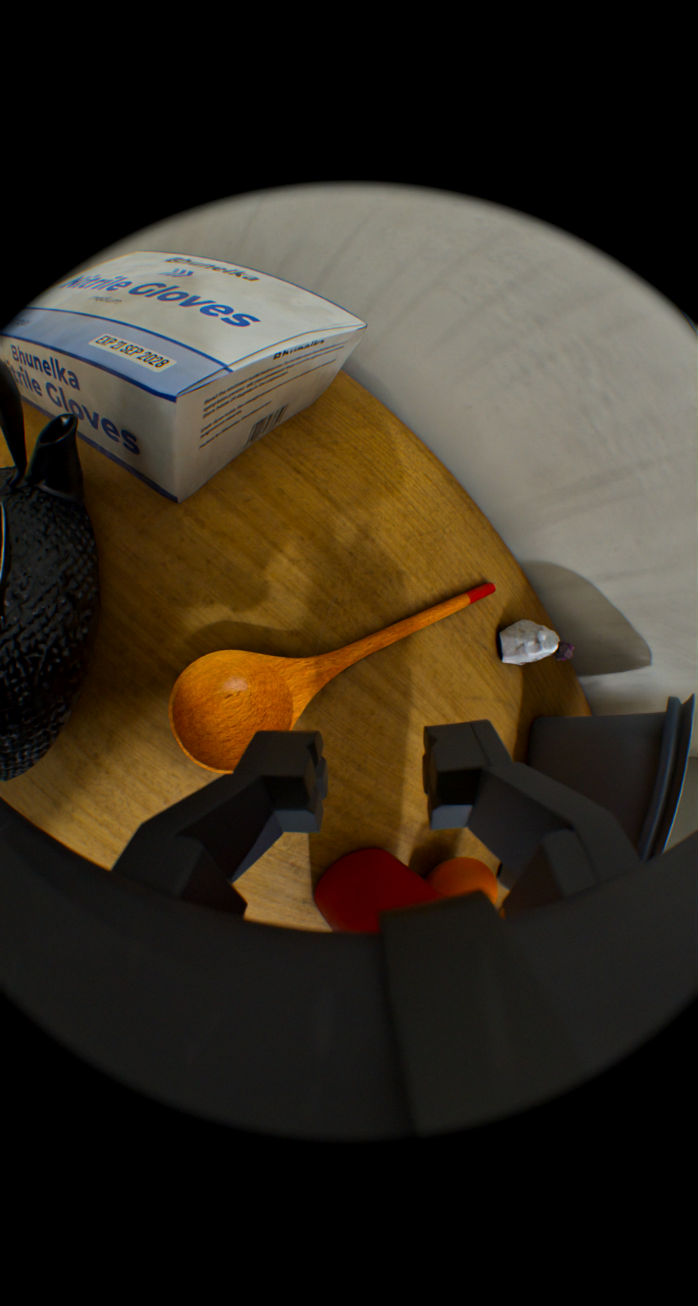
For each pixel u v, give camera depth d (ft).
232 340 0.172
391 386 0.489
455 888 0.435
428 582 0.557
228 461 0.372
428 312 0.277
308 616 0.443
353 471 0.485
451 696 0.578
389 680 0.508
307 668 0.393
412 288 0.231
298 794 0.172
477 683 0.618
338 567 0.468
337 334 0.237
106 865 0.274
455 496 0.614
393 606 0.516
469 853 0.620
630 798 0.413
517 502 0.592
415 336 0.344
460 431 0.516
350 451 0.484
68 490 0.177
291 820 0.183
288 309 0.198
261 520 0.409
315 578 0.449
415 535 0.547
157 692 0.340
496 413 0.428
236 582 0.393
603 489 0.410
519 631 0.620
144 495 0.322
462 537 0.614
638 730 0.435
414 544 0.544
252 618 0.404
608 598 0.615
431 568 0.562
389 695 0.508
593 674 0.876
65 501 0.178
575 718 0.611
